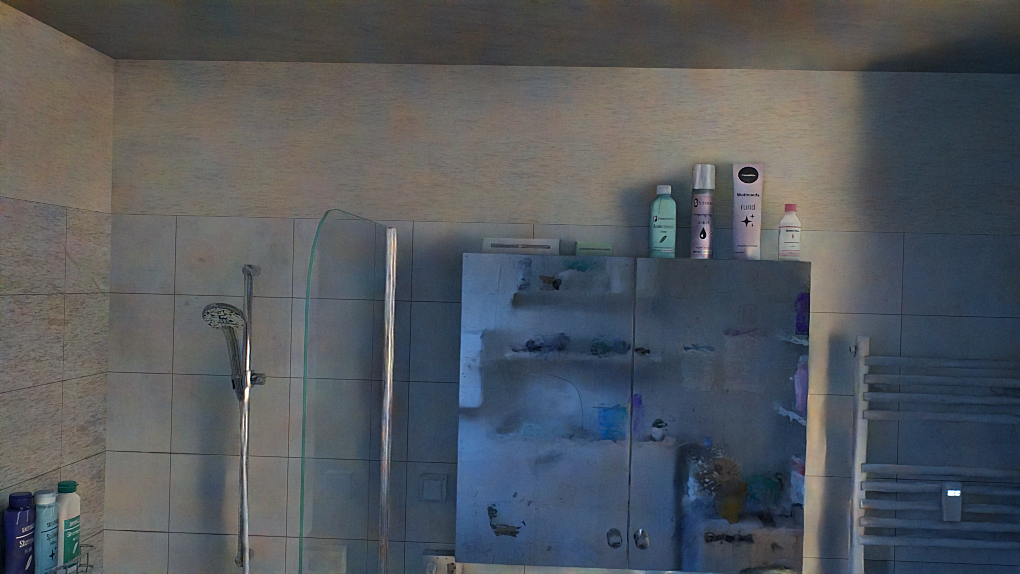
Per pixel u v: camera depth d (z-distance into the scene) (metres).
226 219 2.353
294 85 2.346
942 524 2.179
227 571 2.358
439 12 1.876
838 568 2.288
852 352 2.203
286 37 2.105
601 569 2.315
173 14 1.942
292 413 2.348
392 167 2.336
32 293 2.018
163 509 2.365
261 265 2.350
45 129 2.057
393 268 2.297
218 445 2.357
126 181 2.368
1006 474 2.171
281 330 2.348
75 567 2.054
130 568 2.370
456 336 2.328
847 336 2.284
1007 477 2.176
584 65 2.298
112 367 2.369
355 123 2.340
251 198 2.353
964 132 2.272
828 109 2.286
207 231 2.356
